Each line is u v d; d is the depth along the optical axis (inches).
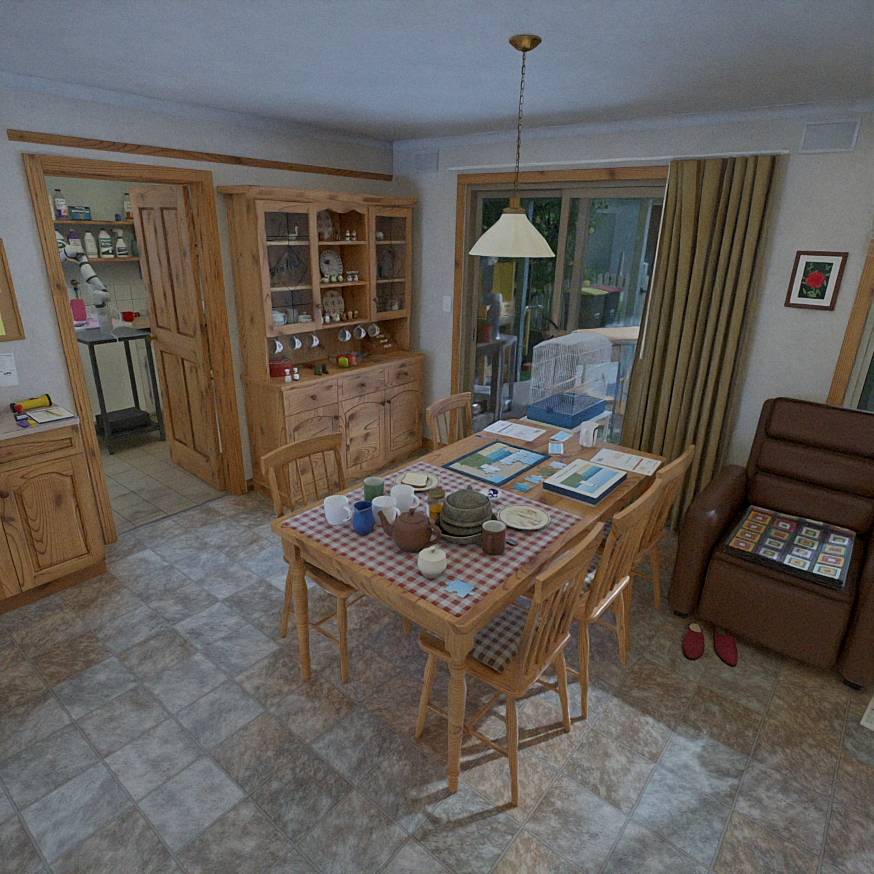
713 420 128.08
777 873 67.38
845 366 112.98
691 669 98.54
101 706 88.02
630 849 69.59
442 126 140.52
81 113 108.47
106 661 96.98
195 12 67.76
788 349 118.97
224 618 108.21
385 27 71.22
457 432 184.71
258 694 91.01
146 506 149.61
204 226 132.25
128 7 66.70
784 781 78.76
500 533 75.15
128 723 85.18
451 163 158.87
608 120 127.46
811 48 75.03
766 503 116.09
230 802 73.98
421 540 75.06
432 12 65.83
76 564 114.94
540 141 141.09
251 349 142.28
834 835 71.83
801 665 100.11
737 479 117.06
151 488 159.65
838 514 108.77
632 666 98.88
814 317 114.65
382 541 79.11
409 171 168.70
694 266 121.09
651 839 70.80
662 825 72.50
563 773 79.10
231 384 146.59
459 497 79.23
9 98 99.85
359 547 77.49
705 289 121.83
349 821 72.01
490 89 101.72
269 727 85.11
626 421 142.02
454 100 111.31
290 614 109.79
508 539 79.87
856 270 108.48
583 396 145.04
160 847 68.47
